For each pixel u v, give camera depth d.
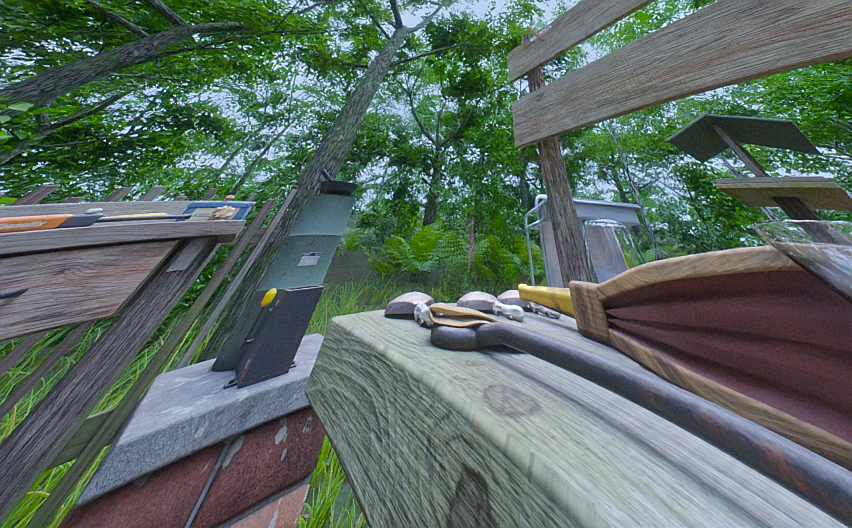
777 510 0.122
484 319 0.237
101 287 0.743
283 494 0.767
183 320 1.351
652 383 0.136
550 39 0.820
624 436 0.136
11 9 7.106
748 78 0.399
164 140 12.687
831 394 0.170
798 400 0.173
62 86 5.175
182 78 7.799
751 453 0.115
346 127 4.631
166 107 12.930
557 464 0.112
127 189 1.433
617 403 0.163
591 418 0.144
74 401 0.698
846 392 0.166
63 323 0.709
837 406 0.169
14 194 5.380
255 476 0.750
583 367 0.155
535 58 0.837
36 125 11.392
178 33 6.415
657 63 0.501
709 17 0.473
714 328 0.200
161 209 1.129
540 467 0.111
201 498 0.713
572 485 0.105
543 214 1.748
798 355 0.176
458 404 0.145
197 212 0.949
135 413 0.793
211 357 1.350
